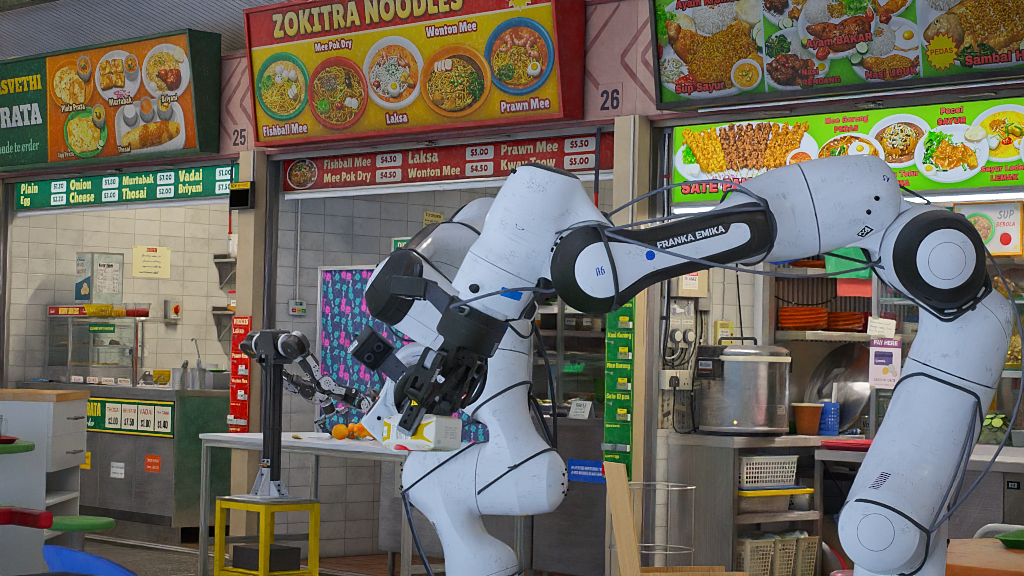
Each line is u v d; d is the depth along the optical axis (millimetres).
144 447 12449
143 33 13175
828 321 9886
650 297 9355
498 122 9822
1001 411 11126
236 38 12811
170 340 14364
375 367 2696
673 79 9014
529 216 2399
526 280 2430
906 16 8103
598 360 10408
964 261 2365
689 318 9432
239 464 11364
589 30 9606
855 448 8521
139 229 14201
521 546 9635
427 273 2785
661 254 2343
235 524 11370
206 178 11967
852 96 8398
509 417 3187
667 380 9327
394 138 10600
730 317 9684
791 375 9973
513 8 9692
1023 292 8612
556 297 12896
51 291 13739
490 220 2420
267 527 9370
